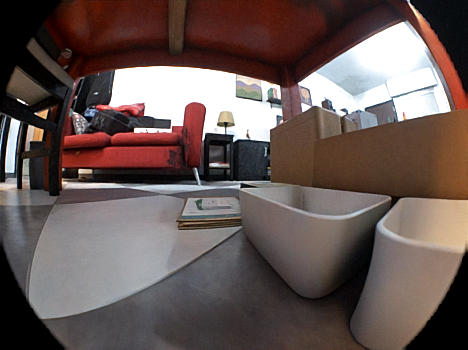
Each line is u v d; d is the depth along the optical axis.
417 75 0.895
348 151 0.159
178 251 0.143
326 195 0.179
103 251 0.104
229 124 1.887
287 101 0.666
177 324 0.050
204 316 0.061
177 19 0.313
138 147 0.951
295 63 0.624
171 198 0.482
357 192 0.131
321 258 0.063
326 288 0.063
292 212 0.084
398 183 0.087
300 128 0.369
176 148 1.037
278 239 0.102
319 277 0.063
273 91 2.147
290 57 0.583
